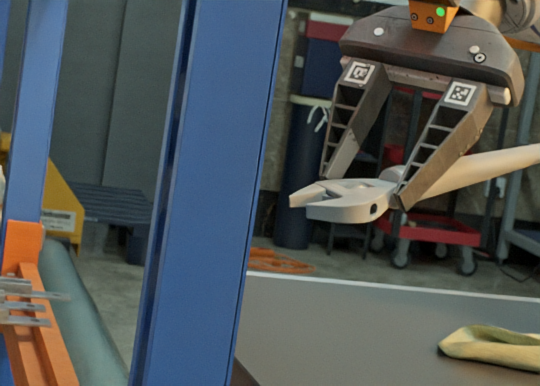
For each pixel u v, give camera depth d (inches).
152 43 243.72
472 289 224.62
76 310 126.05
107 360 111.18
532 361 44.37
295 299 50.28
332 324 47.17
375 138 238.74
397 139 245.98
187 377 29.68
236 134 29.04
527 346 44.97
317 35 229.88
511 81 33.26
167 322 29.37
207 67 28.65
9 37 239.31
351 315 49.04
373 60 35.19
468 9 34.35
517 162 36.31
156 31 243.53
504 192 252.56
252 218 29.43
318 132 232.88
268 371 39.92
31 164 70.42
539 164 253.26
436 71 34.27
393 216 229.79
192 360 29.64
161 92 245.56
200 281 29.39
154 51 244.04
